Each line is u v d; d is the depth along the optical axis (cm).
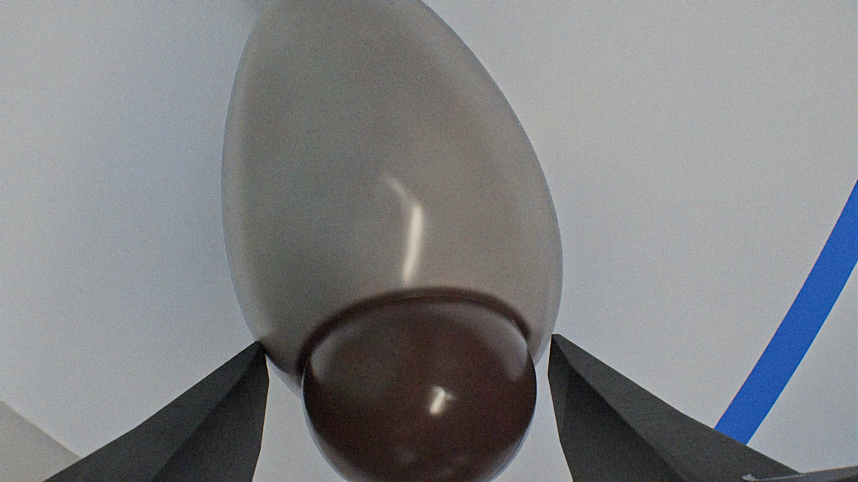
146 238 17.0
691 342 17.1
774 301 16.8
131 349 17.5
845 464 17.7
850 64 15.7
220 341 17.4
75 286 17.2
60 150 16.6
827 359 17.1
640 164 16.3
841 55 15.7
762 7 15.6
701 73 15.9
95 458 7.7
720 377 17.2
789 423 17.4
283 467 17.9
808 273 16.7
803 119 16.0
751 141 16.2
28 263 17.2
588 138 16.3
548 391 17.4
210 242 16.9
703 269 16.7
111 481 7.2
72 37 16.1
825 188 16.3
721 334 17.0
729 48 15.8
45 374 17.7
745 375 17.2
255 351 11.7
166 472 7.8
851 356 17.1
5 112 16.5
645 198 16.5
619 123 16.2
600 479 9.8
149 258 17.0
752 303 16.9
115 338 17.5
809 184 16.3
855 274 16.7
